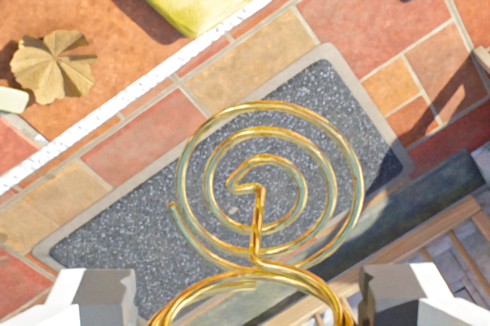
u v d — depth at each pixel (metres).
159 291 1.558
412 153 1.509
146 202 1.385
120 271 0.149
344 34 1.271
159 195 1.382
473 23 1.333
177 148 1.327
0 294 1.446
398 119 1.436
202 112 1.296
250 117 1.321
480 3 1.308
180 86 1.250
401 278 0.144
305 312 1.598
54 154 0.492
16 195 1.302
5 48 0.431
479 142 1.543
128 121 1.265
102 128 1.259
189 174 1.369
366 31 1.279
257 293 1.656
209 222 1.465
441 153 1.533
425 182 1.569
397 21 1.284
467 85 1.428
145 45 0.456
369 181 1.516
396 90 1.386
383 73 1.351
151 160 1.333
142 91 0.479
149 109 1.260
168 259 1.502
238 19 0.464
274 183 1.446
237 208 1.461
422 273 0.146
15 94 0.440
